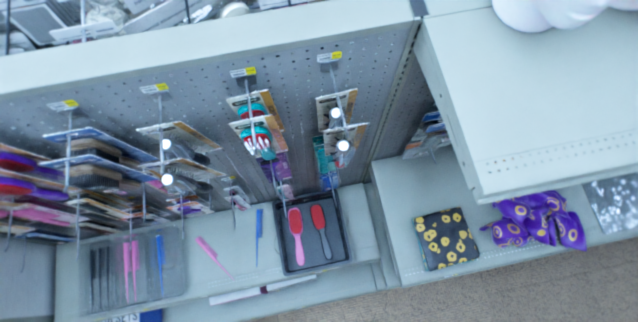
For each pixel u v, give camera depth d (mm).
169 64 638
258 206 1606
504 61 632
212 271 1522
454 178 1354
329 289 1830
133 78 658
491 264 1259
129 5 736
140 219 1268
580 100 609
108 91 678
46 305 1465
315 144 1057
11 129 726
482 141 587
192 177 805
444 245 1252
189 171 792
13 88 621
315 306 1940
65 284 1508
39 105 675
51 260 1540
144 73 646
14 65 635
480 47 641
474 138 588
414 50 734
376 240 1559
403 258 1266
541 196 1283
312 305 1835
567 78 622
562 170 571
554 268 1997
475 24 656
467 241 1256
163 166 661
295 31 654
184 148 775
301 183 1477
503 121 597
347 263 1530
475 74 625
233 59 666
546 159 577
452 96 612
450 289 1965
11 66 634
